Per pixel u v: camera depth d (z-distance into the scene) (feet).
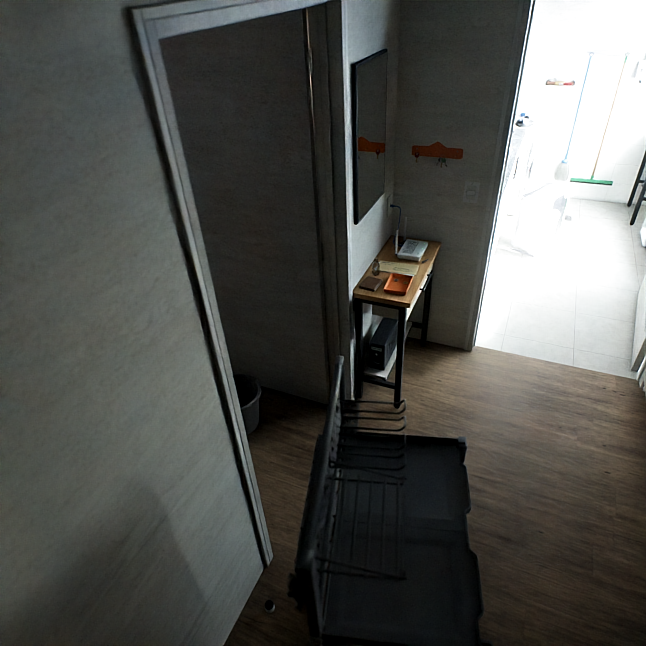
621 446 8.608
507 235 15.243
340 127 6.520
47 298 2.931
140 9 3.077
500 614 6.525
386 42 7.441
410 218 9.677
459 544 4.476
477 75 7.785
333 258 7.758
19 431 2.940
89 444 3.486
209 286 4.373
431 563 4.367
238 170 7.399
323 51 6.013
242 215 7.867
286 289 8.408
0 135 2.489
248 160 7.226
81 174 2.974
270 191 7.383
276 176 7.188
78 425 3.356
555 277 13.150
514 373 10.242
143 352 3.813
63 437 3.257
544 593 6.709
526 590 6.753
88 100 2.915
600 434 8.844
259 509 6.465
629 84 14.785
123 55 3.080
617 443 8.664
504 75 7.635
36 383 2.981
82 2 2.753
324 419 9.487
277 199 7.415
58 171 2.828
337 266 7.866
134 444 3.938
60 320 3.048
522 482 8.130
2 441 2.849
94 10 2.832
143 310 3.717
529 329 11.405
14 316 2.760
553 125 16.219
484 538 7.386
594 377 10.022
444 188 9.052
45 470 3.176
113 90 3.064
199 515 5.131
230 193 7.711
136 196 3.418
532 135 14.698
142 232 3.542
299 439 9.119
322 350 8.916
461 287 10.102
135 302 3.621
